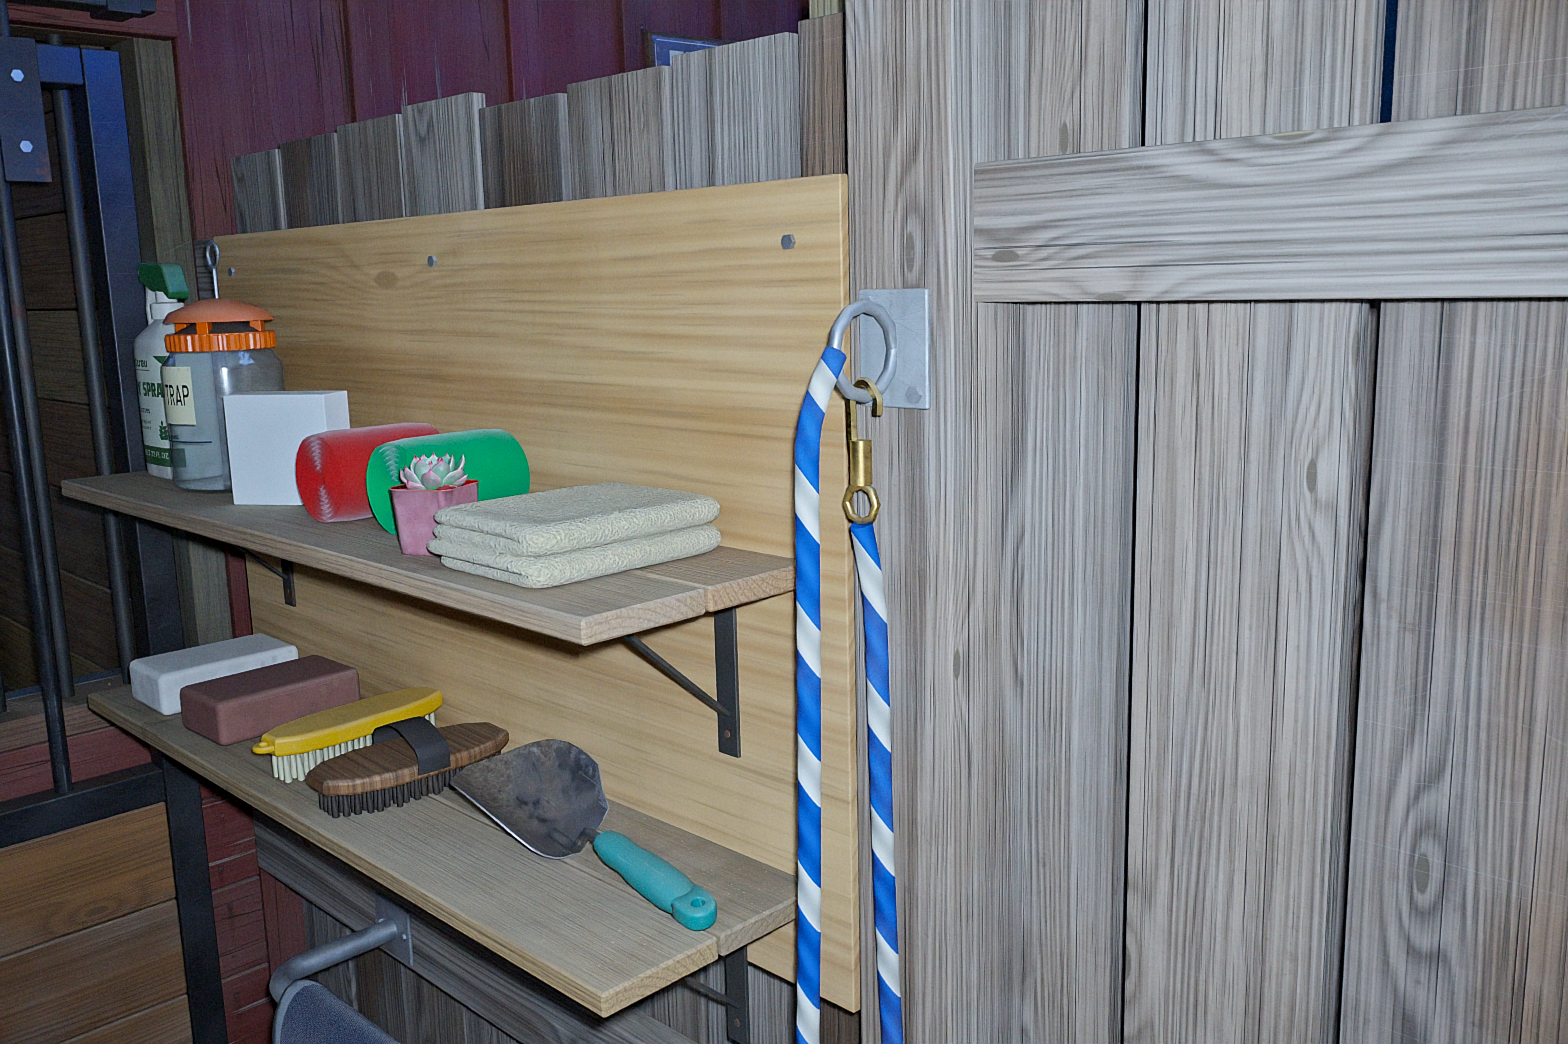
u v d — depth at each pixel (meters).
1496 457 0.718
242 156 1.740
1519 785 0.734
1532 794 0.730
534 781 1.158
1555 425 0.696
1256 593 0.827
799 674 0.854
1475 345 0.717
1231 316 0.813
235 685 1.416
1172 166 0.757
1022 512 0.937
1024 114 0.887
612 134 1.202
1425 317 0.733
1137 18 0.838
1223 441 0.828
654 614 0.870
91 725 1.737
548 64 2.134
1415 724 0.770
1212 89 0.800
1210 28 0.796
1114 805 0.928
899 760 0.942
